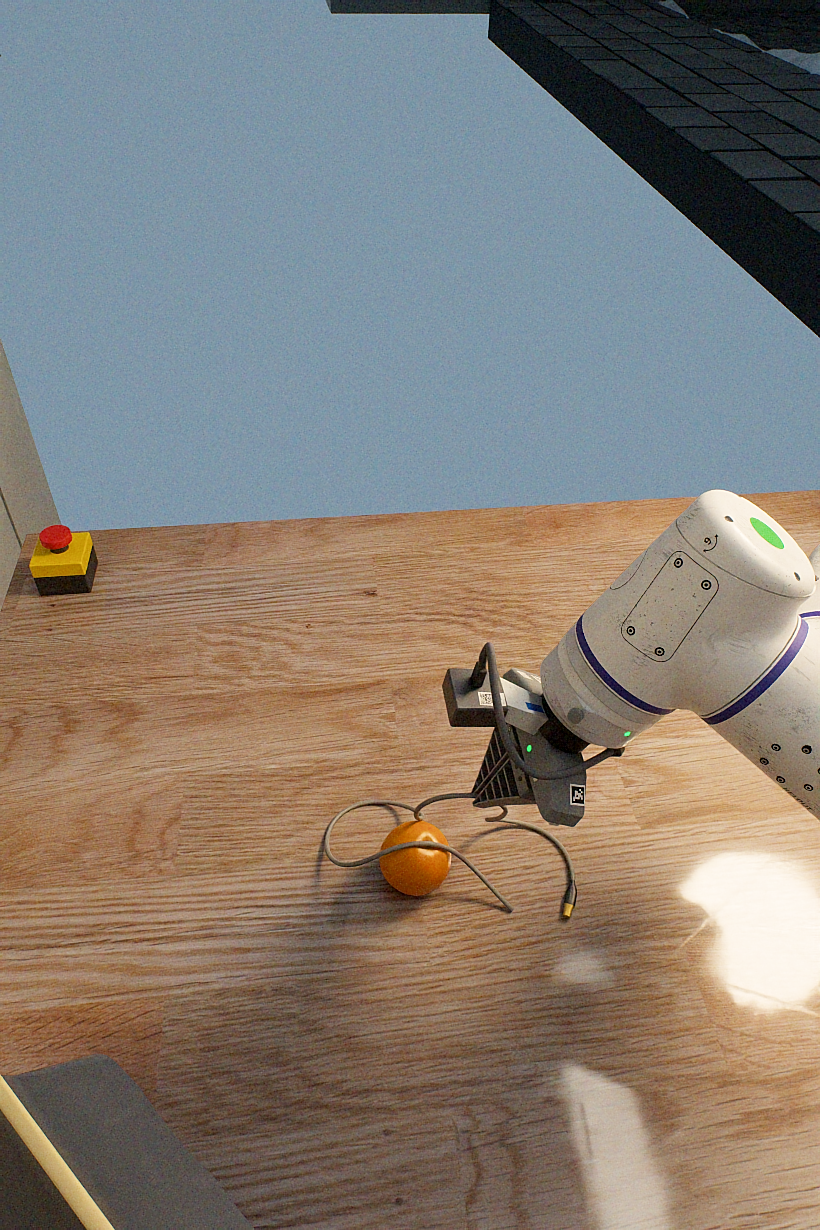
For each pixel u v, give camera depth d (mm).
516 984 770
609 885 844
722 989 770
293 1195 648
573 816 657
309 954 787
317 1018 745
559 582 1183
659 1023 747
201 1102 694
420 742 971
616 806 913
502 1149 673
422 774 939
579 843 878
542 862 861
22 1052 719
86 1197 393
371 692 1026
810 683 556
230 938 796
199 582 1168
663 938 805
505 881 845
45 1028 734
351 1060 720
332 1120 686
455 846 873
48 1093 448
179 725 983
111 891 829
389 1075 712
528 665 1064
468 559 1216
